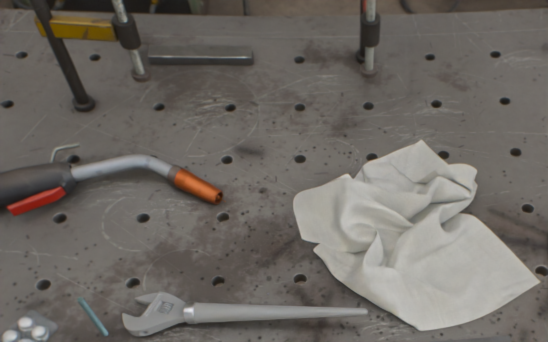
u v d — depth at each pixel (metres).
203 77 0.907
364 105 0.890
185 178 0.776
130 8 2.171
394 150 0.841
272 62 0.926
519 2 2.416
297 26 0.966
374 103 0.886
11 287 0.723
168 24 0.962
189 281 0.731
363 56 0.920
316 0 2.418
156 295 0.706
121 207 0.785
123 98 0.882
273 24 0.968
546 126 0.864
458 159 0.834
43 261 0.742
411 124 0.866
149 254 0.750
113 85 0.894
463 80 0.910
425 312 0.706
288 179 0.813
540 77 0.913
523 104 0.886
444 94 0.896
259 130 0.857
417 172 0.819
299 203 0.779
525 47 0.945
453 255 0.752
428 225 0.726
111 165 0.784
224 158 0.836
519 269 0.742
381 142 0.849
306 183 0.810
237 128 0.858
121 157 0.789
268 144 0.844
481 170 0.824
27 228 0.766
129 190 0.799
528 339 0.696
